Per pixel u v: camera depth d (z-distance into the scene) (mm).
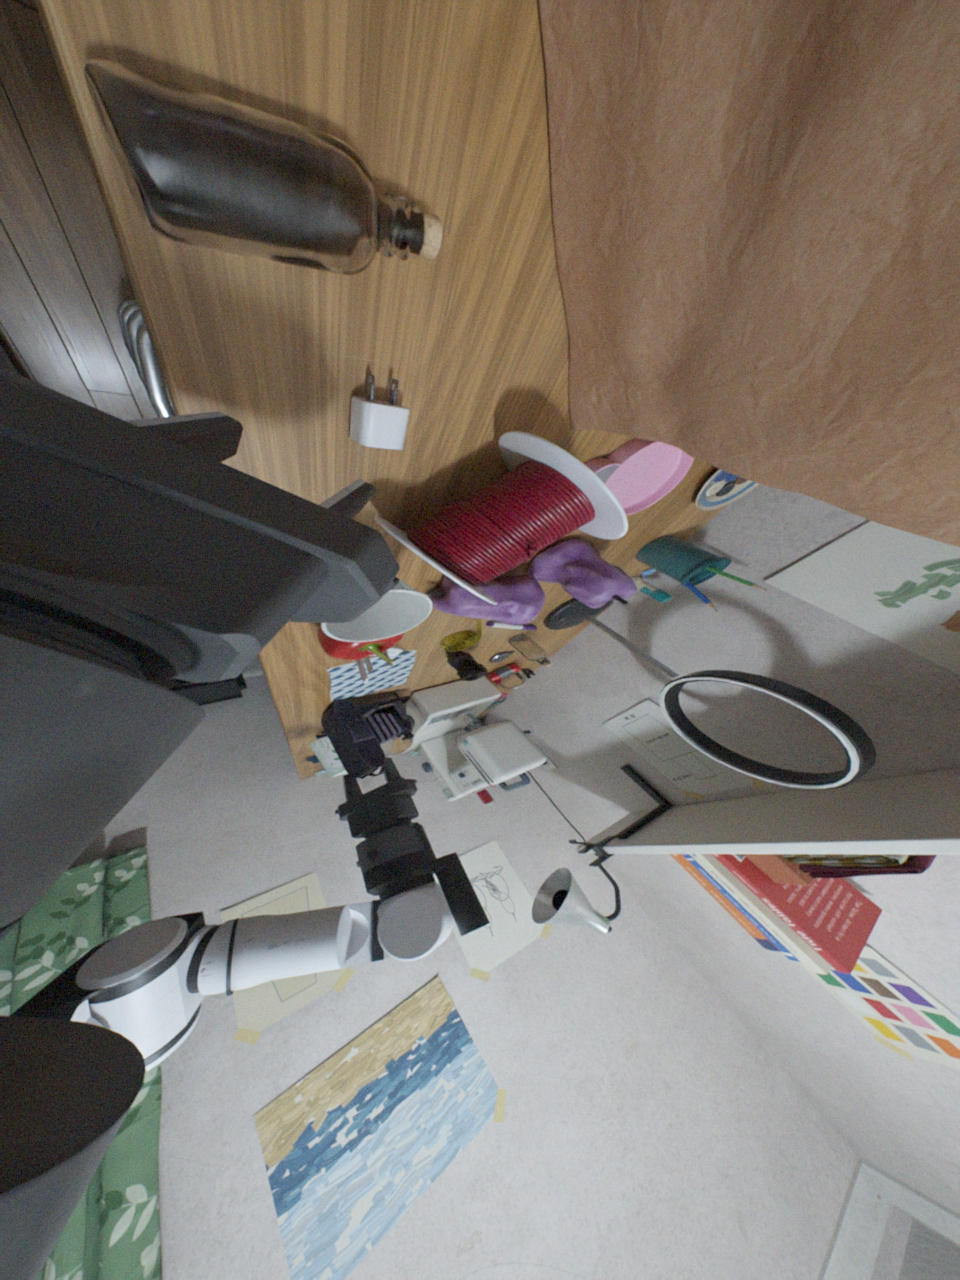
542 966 873
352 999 766
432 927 363
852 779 417
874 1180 702
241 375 179
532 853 1081
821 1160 716
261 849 952
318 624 398
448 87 130
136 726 54
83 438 76
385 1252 557
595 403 252
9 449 68
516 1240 586
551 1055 758
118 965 333
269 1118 630
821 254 118
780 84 102
